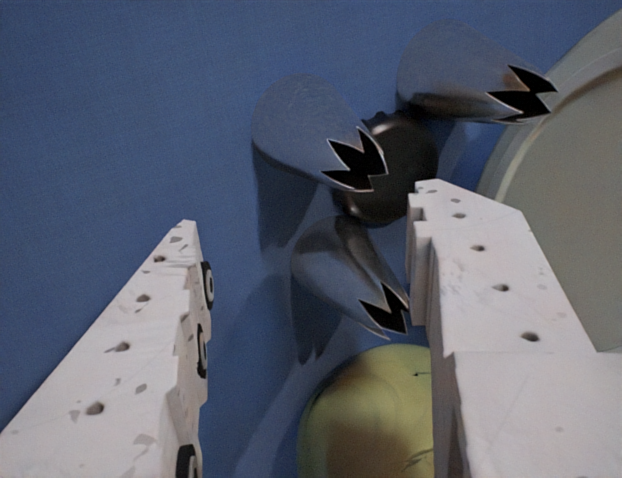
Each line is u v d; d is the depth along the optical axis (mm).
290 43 150
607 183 133
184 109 147
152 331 83
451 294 83
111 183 147
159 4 136
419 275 101
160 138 147
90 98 138
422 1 158
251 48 147
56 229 147
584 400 56
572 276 135
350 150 155
